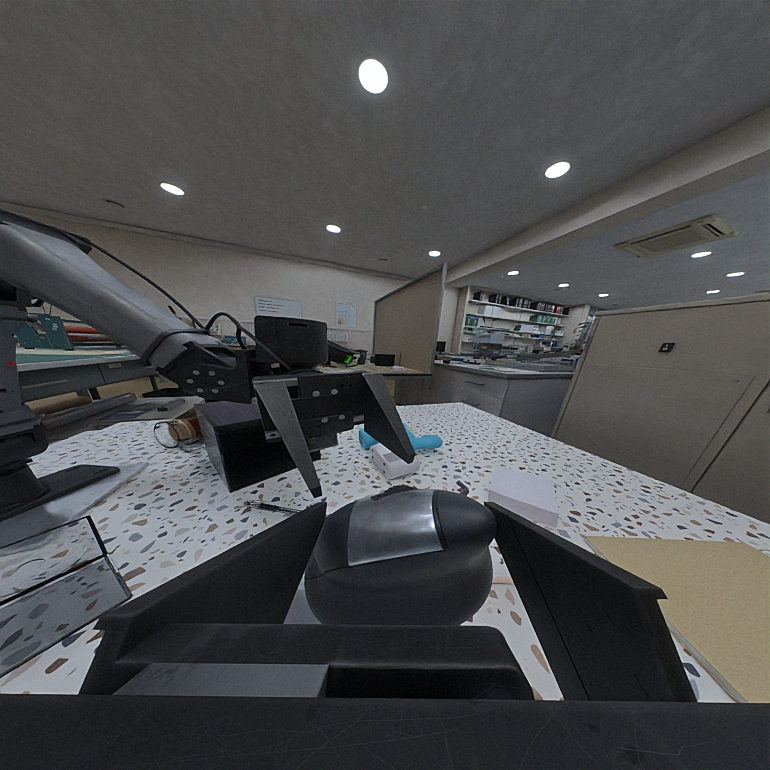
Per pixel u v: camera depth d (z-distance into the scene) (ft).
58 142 6.726
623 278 15.896
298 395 0.597
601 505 1.161
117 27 4.132
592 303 23.856
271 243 12.991
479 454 1.666
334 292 16.503
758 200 7.699
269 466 1.352
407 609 0.297
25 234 0.593
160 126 6.050
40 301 0.807
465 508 0.261
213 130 6.091
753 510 1.502
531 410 4.985
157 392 9.150
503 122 5.502
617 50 4.113
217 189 8.501
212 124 5.921
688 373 1.712
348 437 1.856
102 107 5.615
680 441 1.773
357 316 17.734
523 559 0.227
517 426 2.341
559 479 1.384
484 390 4.945
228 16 3.922
